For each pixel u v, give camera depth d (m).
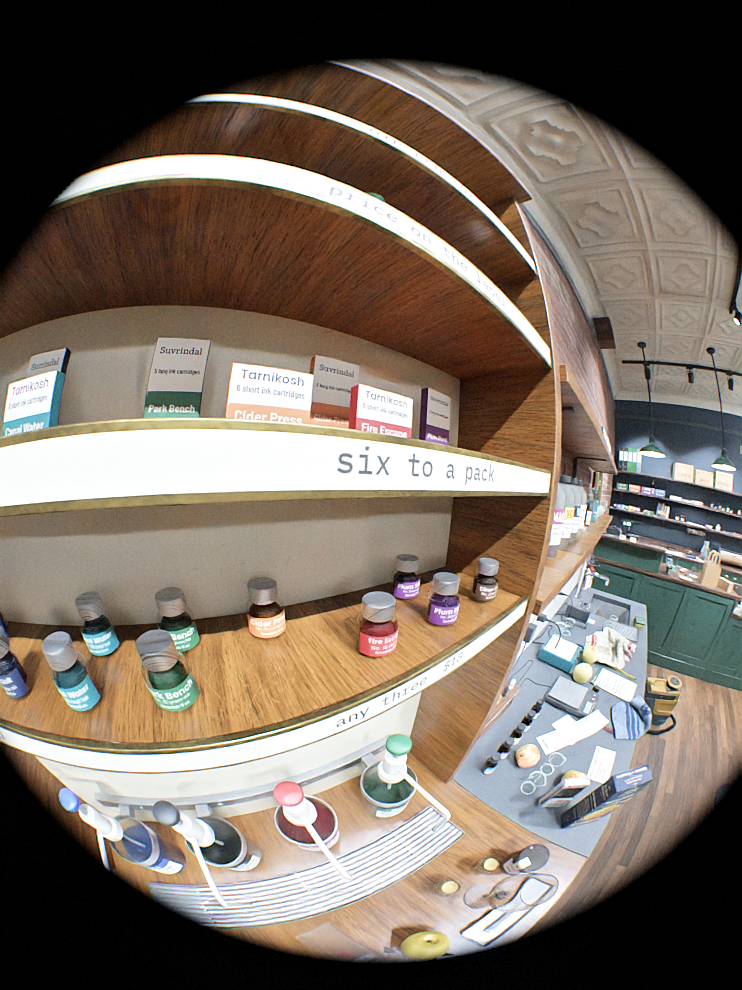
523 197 0.158
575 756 0.333
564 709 0.507
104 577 0.130
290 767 0.275
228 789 0.205
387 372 0.268
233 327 0.166
